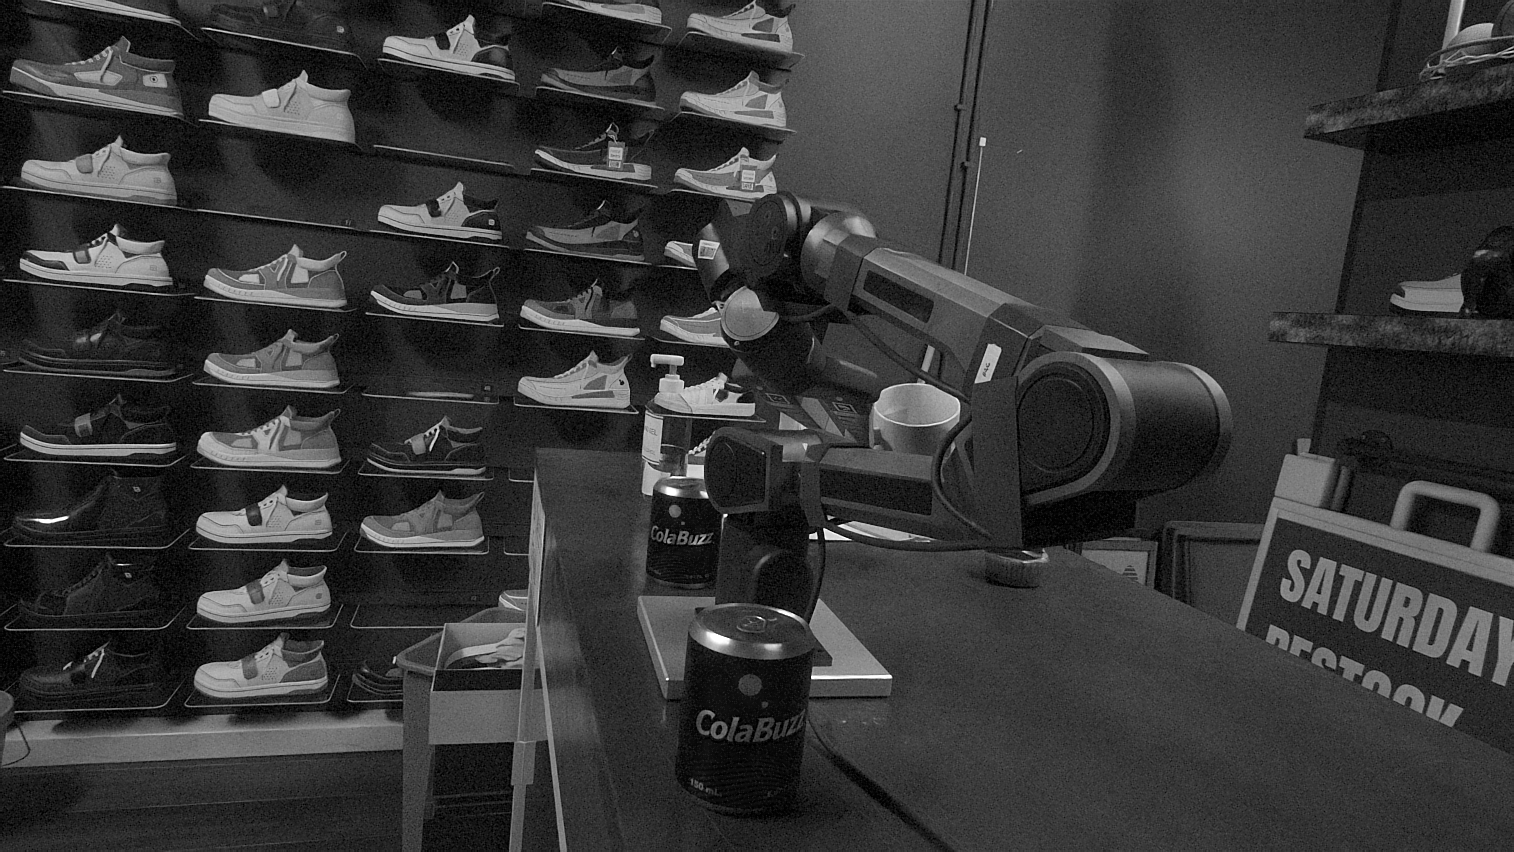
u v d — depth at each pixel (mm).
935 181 2721
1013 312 420
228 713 2356
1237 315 3136
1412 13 1810
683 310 2552
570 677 728
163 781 2150
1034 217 2840
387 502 2394
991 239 2807
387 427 2365
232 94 2148
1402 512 1691
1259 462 3267
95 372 2023
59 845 1884
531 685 1341
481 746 1480
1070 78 2803
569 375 2363
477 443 2316
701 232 673
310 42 2052
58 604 2065
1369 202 1874
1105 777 516
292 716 2378
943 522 450
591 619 681
